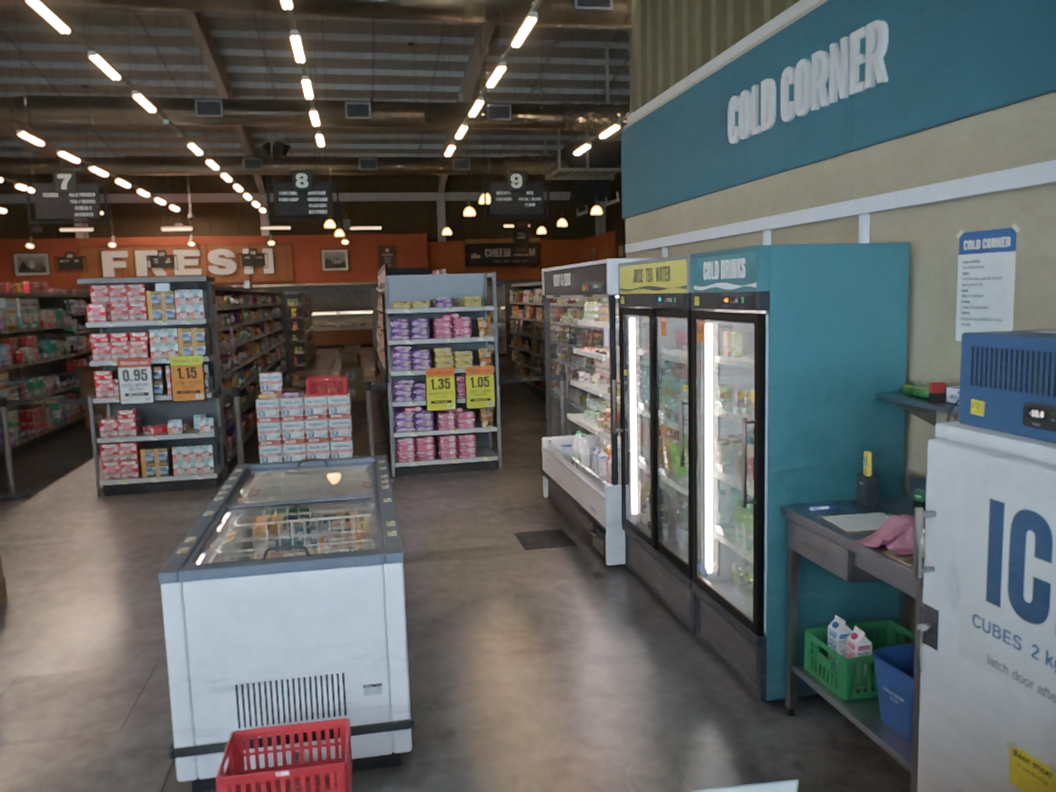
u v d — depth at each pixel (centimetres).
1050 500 196.5
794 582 350.9
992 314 315.3
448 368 850.3
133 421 803.1
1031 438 216.3
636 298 491.9
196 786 313.5
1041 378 211.5
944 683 236.7
